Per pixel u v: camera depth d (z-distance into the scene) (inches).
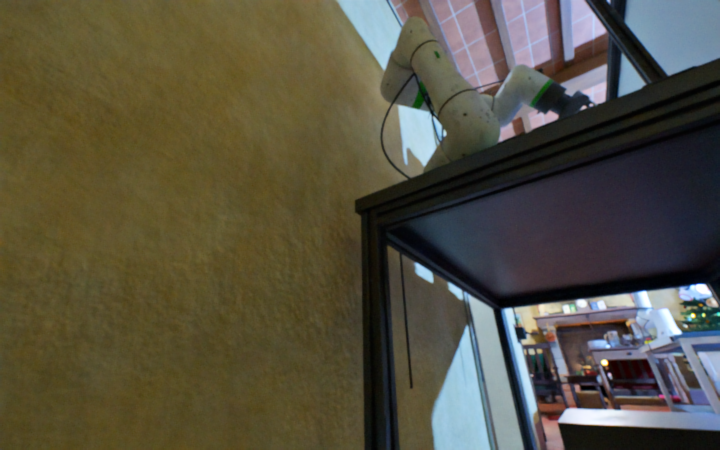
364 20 58.58
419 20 35.63
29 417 10.56
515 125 128.68
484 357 90.30
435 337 42.81
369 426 18.66
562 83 100.27
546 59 101.79
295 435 19.25
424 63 33.64
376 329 21.06
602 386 220.35
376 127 47.26
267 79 27.49
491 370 87.94
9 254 11.27
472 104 29.32
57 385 11.33
